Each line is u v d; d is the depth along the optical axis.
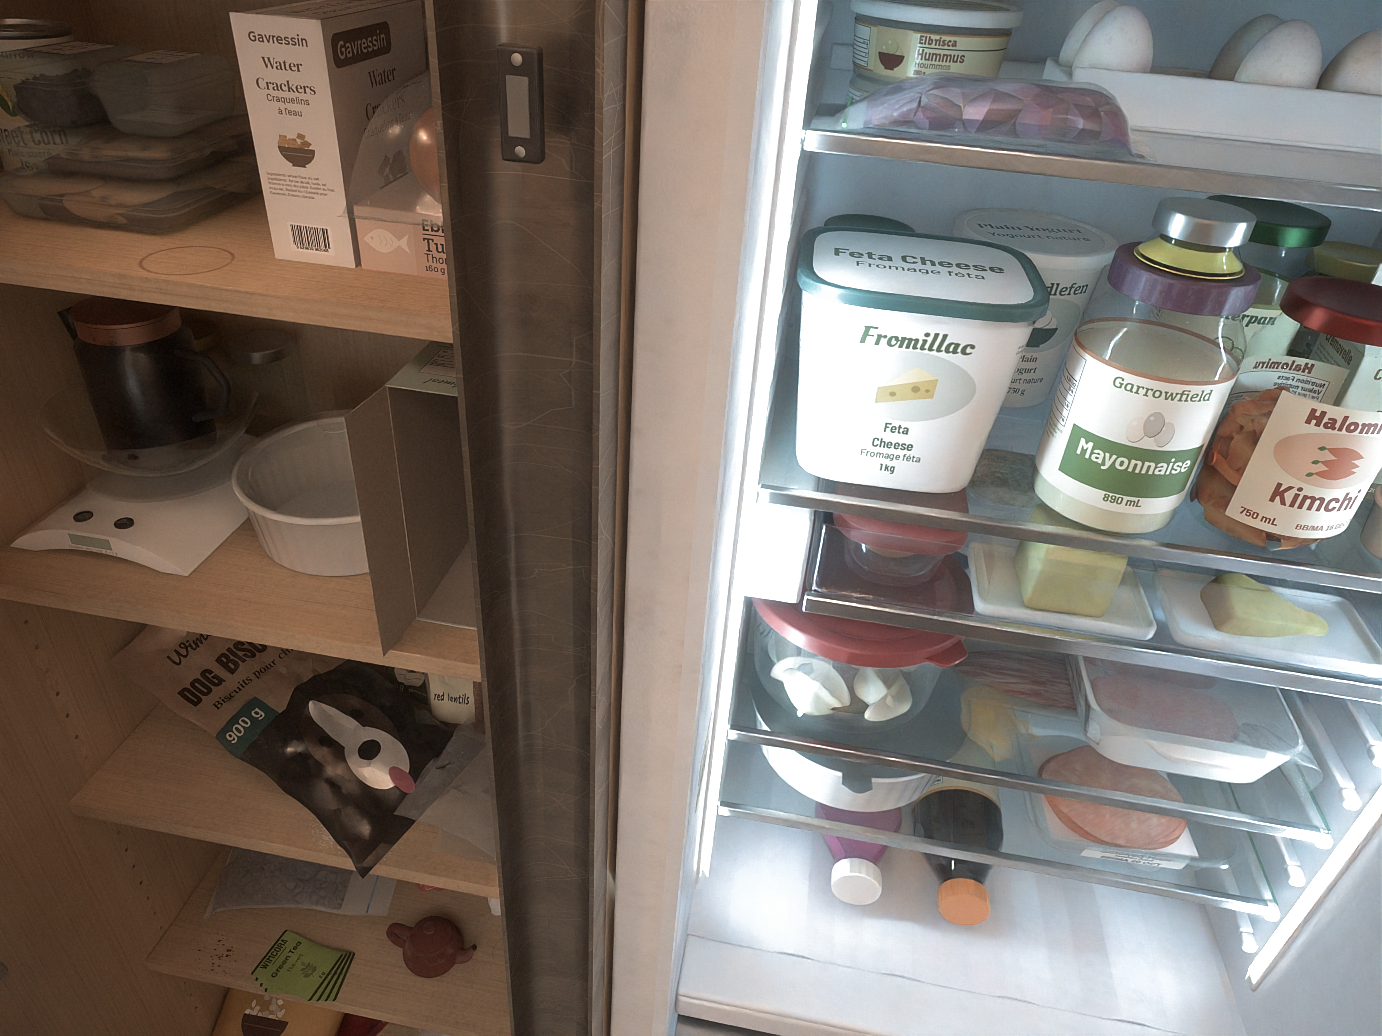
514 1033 0.681
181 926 1.195
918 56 0.599
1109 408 0.542
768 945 0.797
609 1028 0.770
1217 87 0.522
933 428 0.577
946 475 0.599
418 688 1.121
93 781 1.008
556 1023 0.725
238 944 1.181
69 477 0.921
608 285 0.364
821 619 0.691
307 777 0.961
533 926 0.650
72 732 0.977
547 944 0.665
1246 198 0.644
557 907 0.638
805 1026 0.751
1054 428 0.584
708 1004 0.759
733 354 0.403
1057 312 0.671
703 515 0.450
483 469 0.426
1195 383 0.519
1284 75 0.517
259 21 0.571
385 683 1.053
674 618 0.490
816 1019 0.744
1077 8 0.689
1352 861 0.657
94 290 0.628
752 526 0.618
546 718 0.535
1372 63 0.510
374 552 0.714
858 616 0.636
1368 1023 0.617
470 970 1.172
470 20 0.331
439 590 0.838
